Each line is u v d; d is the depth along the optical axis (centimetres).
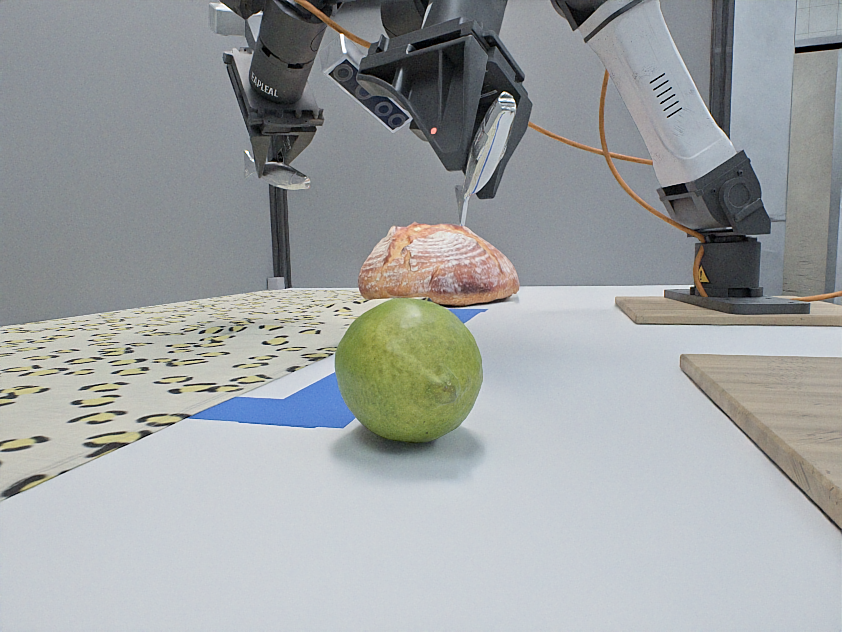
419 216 115.5
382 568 12.7
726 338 42.9
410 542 13.8
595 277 107.4
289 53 49.9
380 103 44.6
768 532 13.8
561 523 14.6
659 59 52.5
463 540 13.8
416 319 19.1
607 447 20.0
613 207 105.0
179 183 92.7
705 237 57.4
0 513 16.0
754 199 53.6
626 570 12.4
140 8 83.9
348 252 120.7
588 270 107.6
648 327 49.8
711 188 53.7
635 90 53.9
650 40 52.2
